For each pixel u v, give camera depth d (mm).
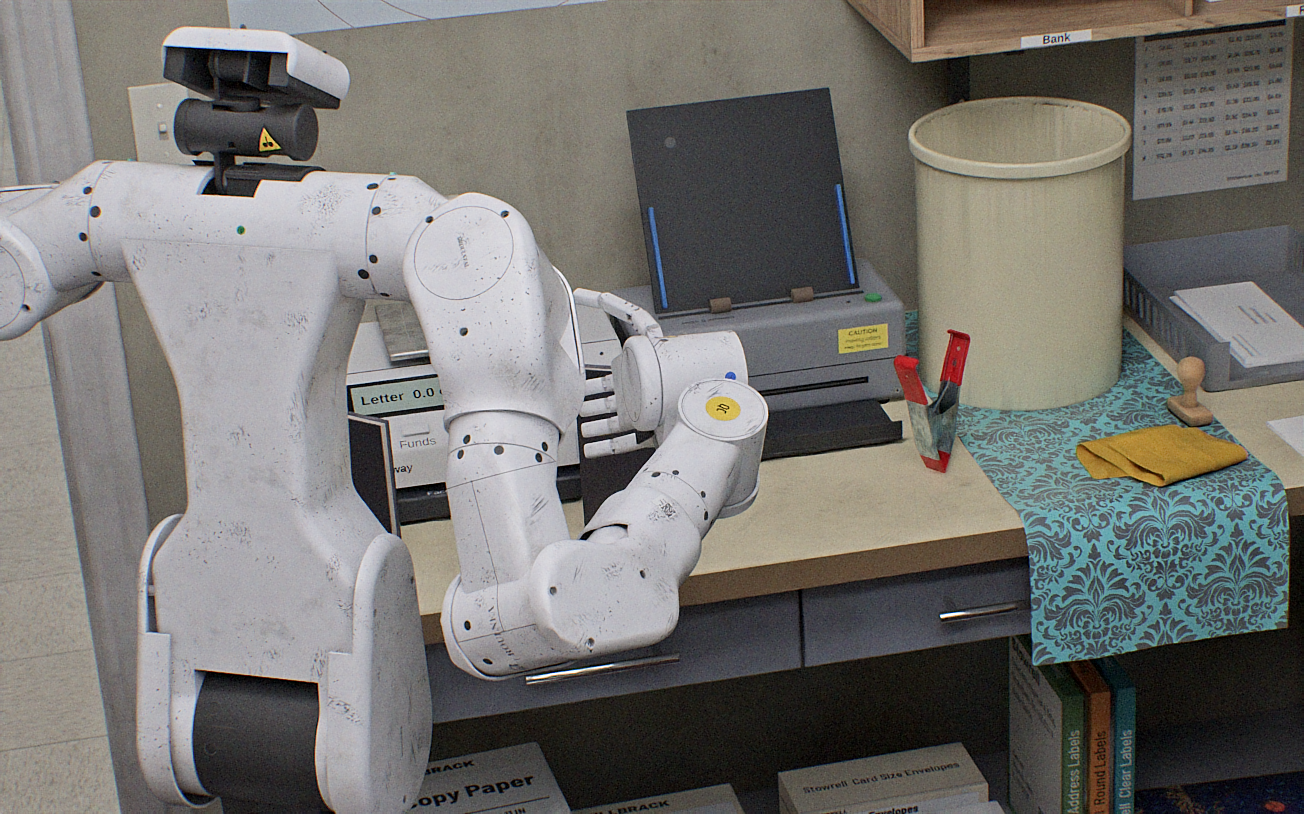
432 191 2156
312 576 2247
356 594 2241
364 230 2142
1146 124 3500
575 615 2018
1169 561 2935
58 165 3209
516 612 2025
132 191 2209
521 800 3293
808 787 3448
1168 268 3492
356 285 2167
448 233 2097
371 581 2246
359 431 2757
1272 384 3203
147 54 3195
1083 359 3160
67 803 4122
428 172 3324
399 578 2298
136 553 3424
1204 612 2967
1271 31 3485
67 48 3155
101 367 3320
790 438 3071
